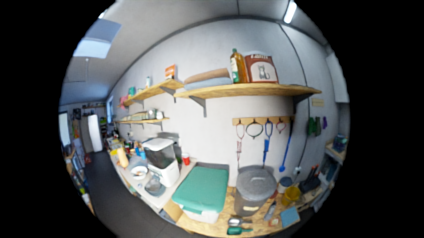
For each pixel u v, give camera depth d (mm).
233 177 726
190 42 706
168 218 540
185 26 670
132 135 1253
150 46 895
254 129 625
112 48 469
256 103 598
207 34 633
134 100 877
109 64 752
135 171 528
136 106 1114
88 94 1016
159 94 904
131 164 651
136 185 395
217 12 455
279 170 504
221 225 288
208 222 321
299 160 454
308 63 287
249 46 531
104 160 1385
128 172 512
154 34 682
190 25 649
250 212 294
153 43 867
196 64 719
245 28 489
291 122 455
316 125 323
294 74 417
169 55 809
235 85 366
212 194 361
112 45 415
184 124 830
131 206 515
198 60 707
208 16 531
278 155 558
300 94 346
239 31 522
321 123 305
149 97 958
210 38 633
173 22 566
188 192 380
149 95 858
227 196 604
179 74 789
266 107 572
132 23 300
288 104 492
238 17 456
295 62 378
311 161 363
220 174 536
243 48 555
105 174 865
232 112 672
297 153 470
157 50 871
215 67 668
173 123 874
